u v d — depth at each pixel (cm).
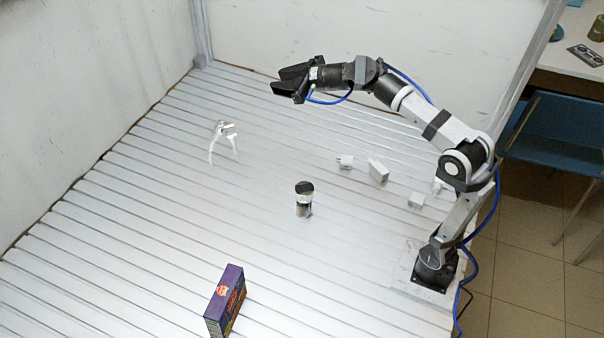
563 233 215.2
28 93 105.0
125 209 122.7
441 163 80.6
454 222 89.4
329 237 118.3
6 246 113.5
